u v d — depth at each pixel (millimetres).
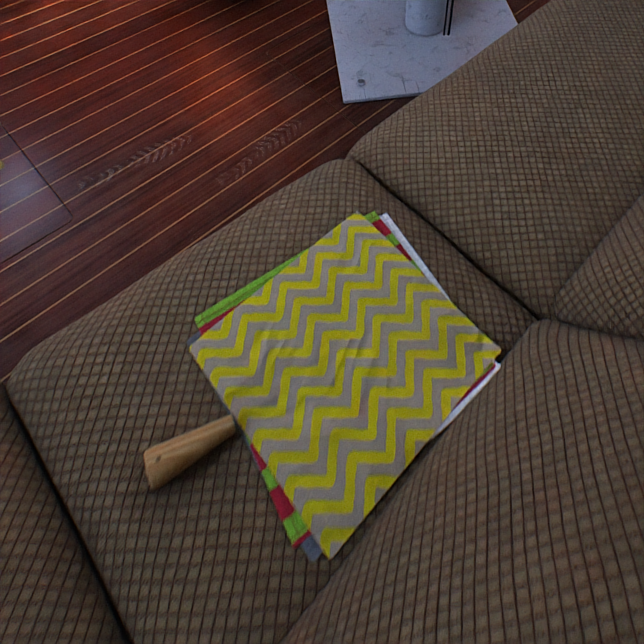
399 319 667
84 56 1543
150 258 1162
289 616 509
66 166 1305
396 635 432
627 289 628
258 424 596
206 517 553
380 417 602
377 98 1465
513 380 587
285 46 1598
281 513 551
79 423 604
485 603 417
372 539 522
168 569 532
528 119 890
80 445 593
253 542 540
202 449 570
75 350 648
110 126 1385
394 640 430
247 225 760
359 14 1686
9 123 1383
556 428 508
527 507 460
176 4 1704
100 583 547
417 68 1538
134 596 527
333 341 650
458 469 527
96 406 612
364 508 553
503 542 446
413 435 592
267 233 745
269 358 637
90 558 565
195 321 665
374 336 654
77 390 621
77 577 538
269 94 1471
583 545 416
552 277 720
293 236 741
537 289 717
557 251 738
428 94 940
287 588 520
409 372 630
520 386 573
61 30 1609
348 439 588
